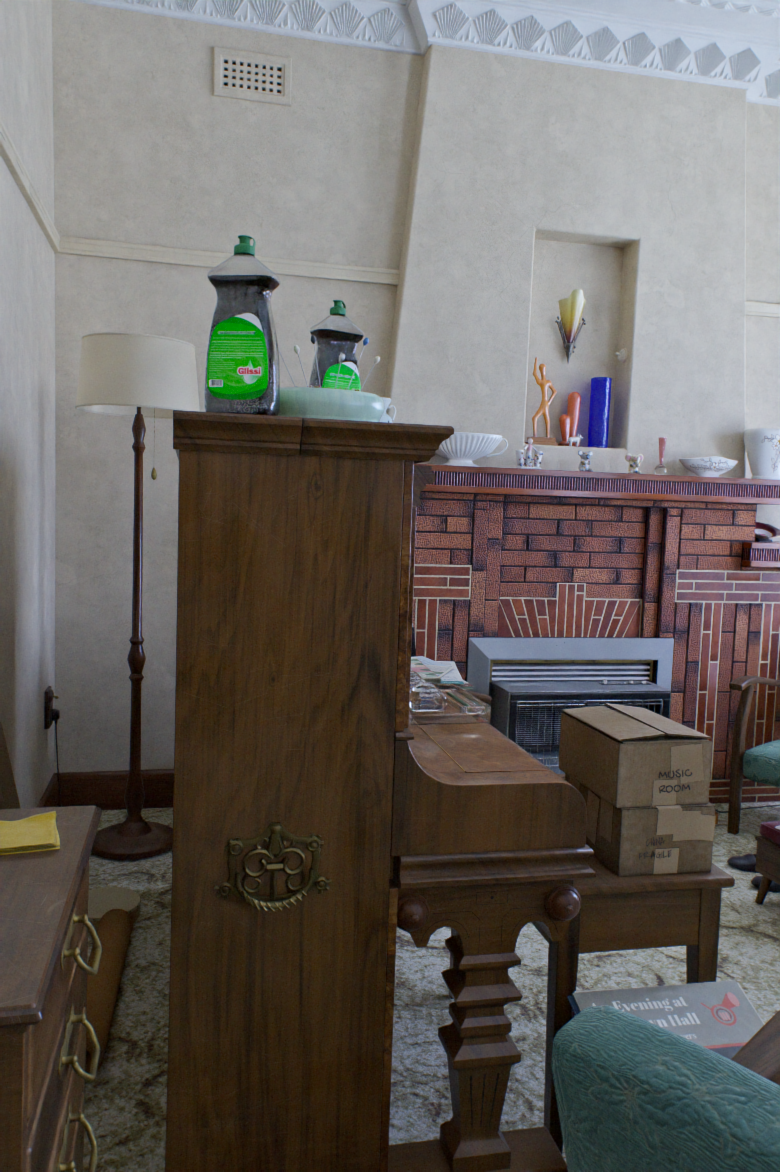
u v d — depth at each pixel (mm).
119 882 2857
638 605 3733
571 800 1462
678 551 3709
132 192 3345
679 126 3672
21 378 2690
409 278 3493
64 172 3290
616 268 3807
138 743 3123
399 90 3519
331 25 3408
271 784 1350
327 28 3405
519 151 3540
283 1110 1401
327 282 3525
